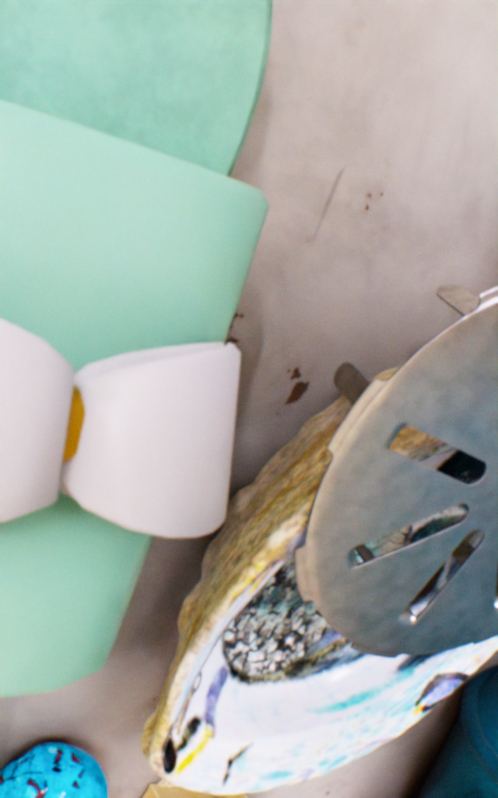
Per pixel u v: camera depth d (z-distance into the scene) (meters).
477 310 0.148
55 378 0.093
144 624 0.212
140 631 0.213
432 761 0.341
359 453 0.158
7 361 0.089
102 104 0.137
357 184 0.188
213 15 0.138
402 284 0.208
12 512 0.091
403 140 0.189
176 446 0.102
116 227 0.106
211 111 0.145
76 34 0.130
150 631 0.215
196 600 0.187
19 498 0.091
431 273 0.211
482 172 0.206
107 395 0.098
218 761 0.198
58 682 0.110
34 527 0.105
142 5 0.132
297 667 0.229
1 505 0.090
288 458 0.189
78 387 0.101
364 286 0.201
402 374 0.151
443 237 0.208
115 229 0.106
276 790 0.283
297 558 0.169
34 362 0.090
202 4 0.136
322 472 0.173
